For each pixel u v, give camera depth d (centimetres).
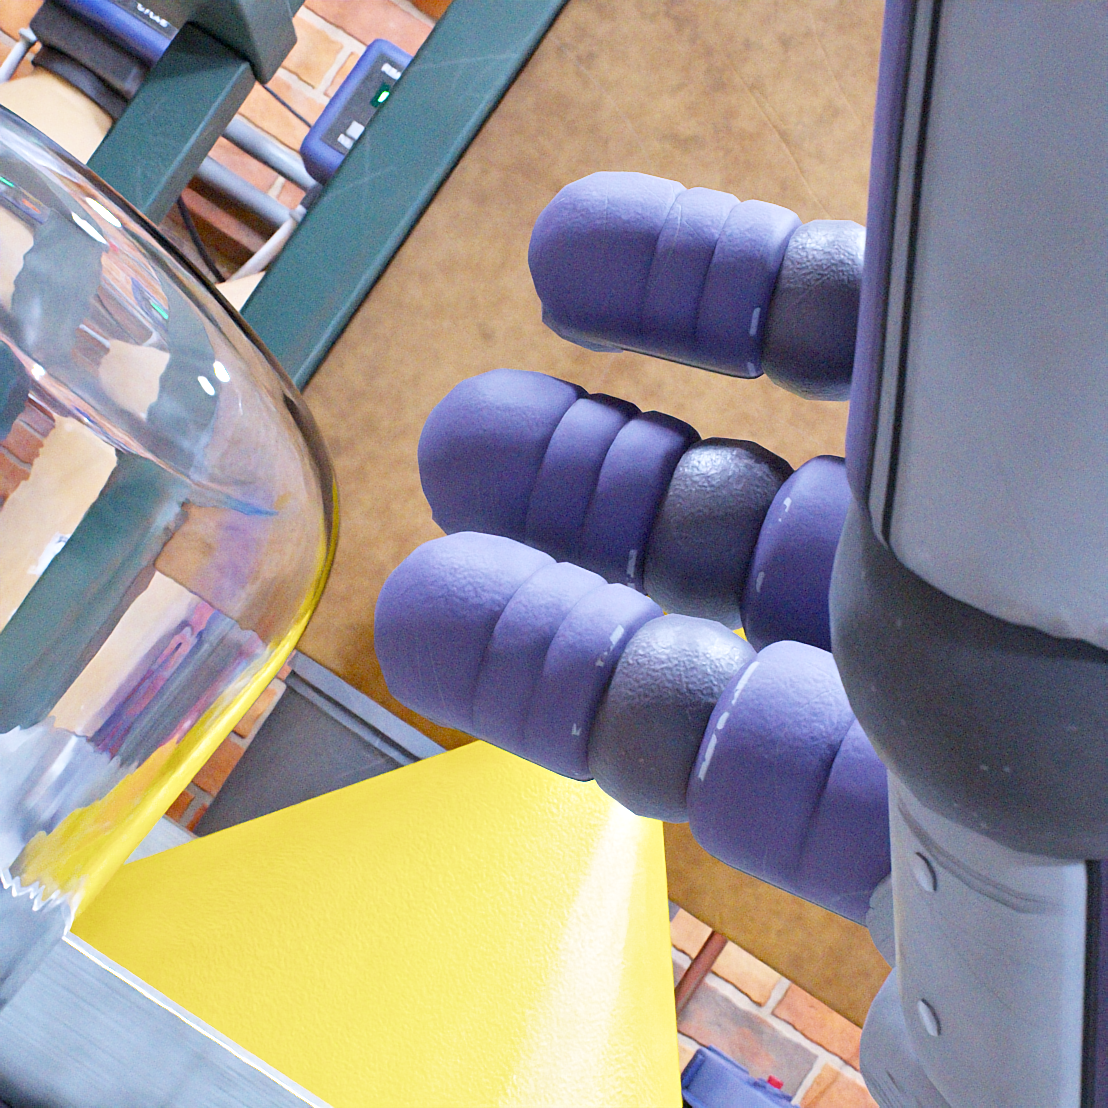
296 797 227.7
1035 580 10.1
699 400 75.2
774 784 16.3
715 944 261.2
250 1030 50.9
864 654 11.2
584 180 19.5
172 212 278.1
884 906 16.1
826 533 17.9
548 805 56.6
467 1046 52.0
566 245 19.2
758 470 18.4
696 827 16.8
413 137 74.9
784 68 76.3
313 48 280.3
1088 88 8.7
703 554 18.2
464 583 17.5
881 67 10.0
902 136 9.8
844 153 76.1
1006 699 10.6
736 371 19.4
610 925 55.9
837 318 18.6
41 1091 43.8
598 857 56.4
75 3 241.4
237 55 73.2
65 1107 43.8
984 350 9.7
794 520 18.0
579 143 75.9
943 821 11.7
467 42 75.2
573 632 17.1
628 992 55.6
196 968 52.3
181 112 73.0
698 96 76.1
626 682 16.9
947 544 10.3
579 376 75.2
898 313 10.1
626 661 17.0
